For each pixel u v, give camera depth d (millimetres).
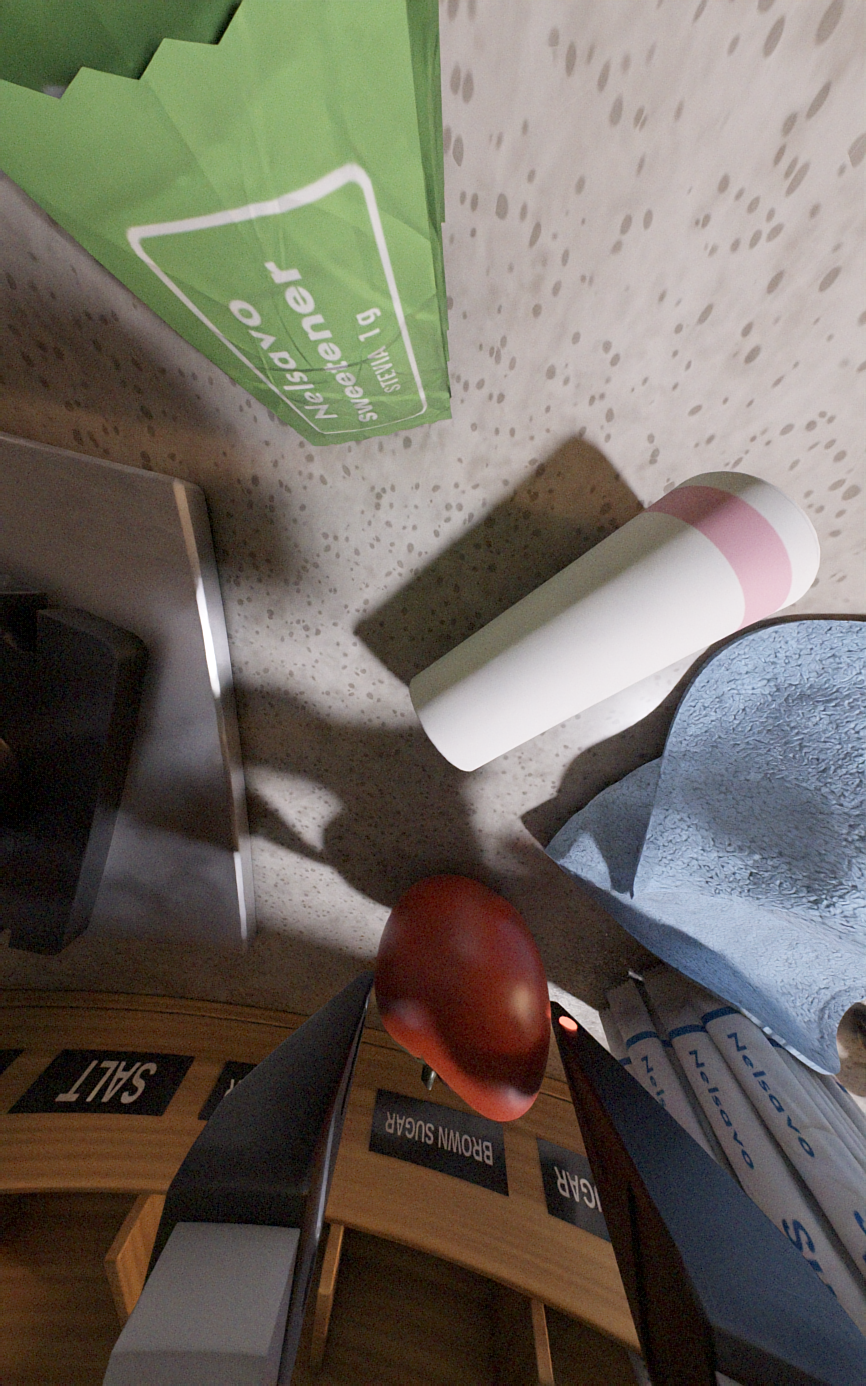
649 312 71
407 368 58
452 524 89
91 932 171
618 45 63
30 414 91
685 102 64
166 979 204
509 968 102
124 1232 160
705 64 63
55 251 79
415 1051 100
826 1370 64
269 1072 85
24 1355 187
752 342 72
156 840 141
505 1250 160
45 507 90
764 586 58
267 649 110
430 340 54
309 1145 72
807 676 90
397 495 87
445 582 95
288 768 131
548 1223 166
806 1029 128
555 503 84
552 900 145
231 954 190
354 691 113
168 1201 68
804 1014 131
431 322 51
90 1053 192
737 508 57
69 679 101
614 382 75
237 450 88
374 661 108
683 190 67
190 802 130
